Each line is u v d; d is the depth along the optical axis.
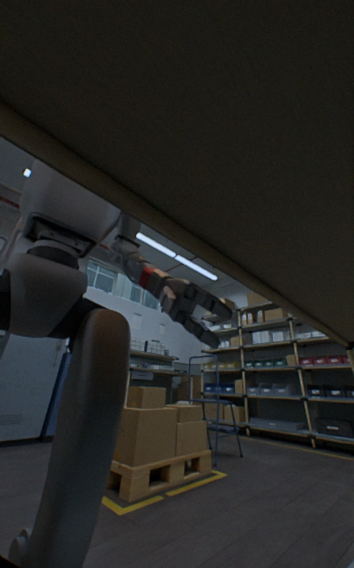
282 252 0.476
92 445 0.304
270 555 0.909
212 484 1.569
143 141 0.273
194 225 0.409
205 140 0.269
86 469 0.293
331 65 0.205
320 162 0.289
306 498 1.432
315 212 0.369
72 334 0.416
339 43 0.192
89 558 0.849
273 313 3.715
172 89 0.225
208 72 0.212
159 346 4.372
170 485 1.494
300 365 3.133
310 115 0.241
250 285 0.562
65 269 0.398
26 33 0.194
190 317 0.431
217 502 1.322
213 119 0.248
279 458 2.273
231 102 0.233
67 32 0.192
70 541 0.272
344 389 2.753
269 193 0.337
